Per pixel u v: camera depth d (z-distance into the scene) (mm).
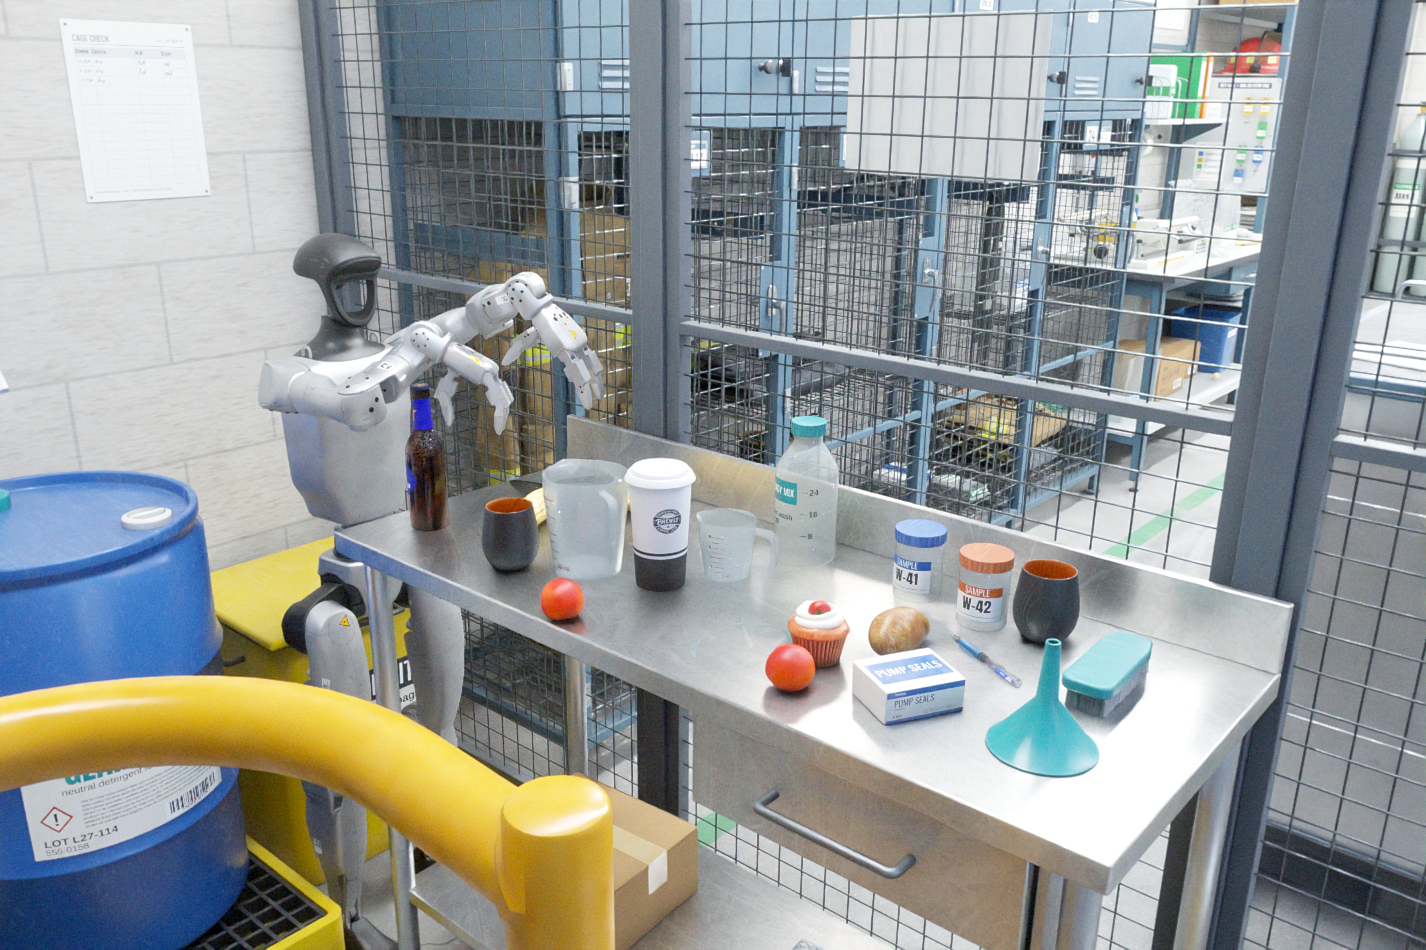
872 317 4320
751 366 3189
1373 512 2072
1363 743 2176
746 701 1334
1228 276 5163
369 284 1983
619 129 2383
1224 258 5014
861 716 1305
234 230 2422
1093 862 1070
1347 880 2472
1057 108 3825
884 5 2986
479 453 2814
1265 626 1406
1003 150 1541
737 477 1906
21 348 2164
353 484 1992
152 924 1940
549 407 2843
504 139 2890
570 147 2294
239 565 2500
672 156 1871
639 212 1945
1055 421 4355
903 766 1210
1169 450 5444
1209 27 6186
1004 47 1508
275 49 2406
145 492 2072
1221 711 1326
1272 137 5831
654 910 1932
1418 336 2369
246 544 2595
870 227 4184
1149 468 5178
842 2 2853
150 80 2232
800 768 1301
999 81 1523
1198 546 4290
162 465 2413
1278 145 1299
